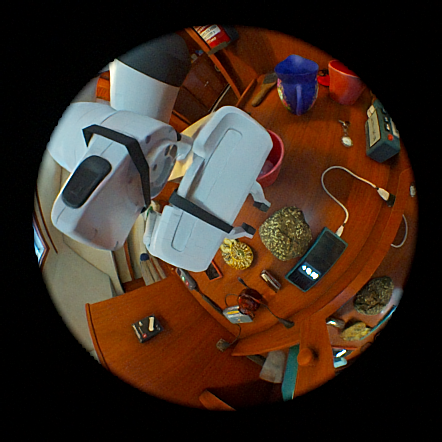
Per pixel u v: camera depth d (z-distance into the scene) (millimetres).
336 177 125
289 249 161
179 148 486
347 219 117
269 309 187
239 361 157
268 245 189
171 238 89
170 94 59
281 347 101
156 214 90
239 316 227
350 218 112
